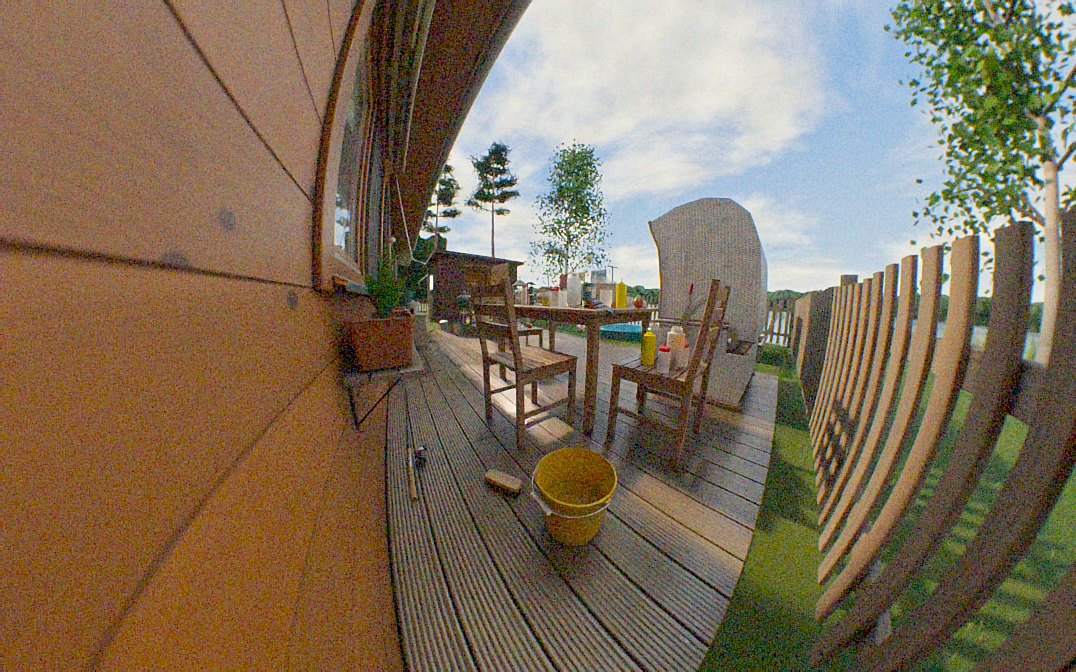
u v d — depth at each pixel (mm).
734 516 592
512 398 1741
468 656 283
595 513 515
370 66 664
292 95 176
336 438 382
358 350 496
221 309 121
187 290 85
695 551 507
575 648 308
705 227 1425
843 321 674
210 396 101
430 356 2961
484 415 1457
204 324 101
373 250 1684
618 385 1163
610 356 3019
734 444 997
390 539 548
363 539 359
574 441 1177
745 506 619
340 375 489
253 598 73
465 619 363
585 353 3206
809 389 1134
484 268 9488
